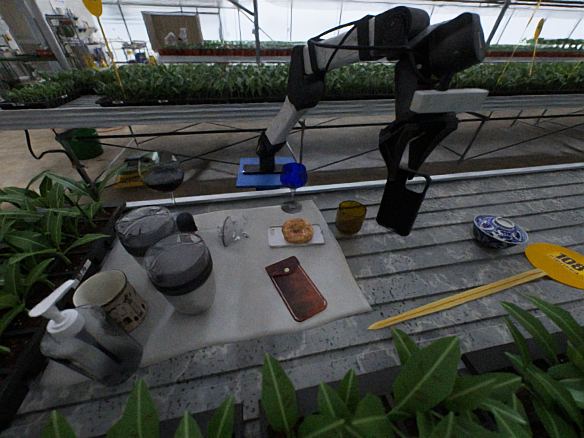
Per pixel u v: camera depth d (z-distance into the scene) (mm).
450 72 286
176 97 1738
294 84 546
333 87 1931
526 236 564
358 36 398
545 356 352
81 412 342
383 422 218
